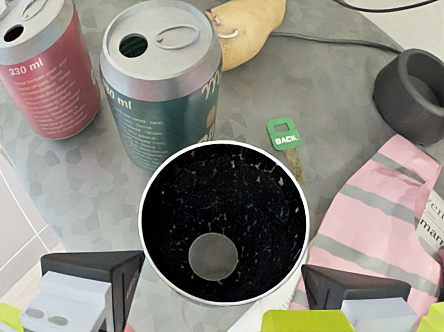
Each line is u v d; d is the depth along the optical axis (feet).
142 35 0.576
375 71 1.071
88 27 1.035
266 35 0.949
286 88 1.003
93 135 0.891
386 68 0.976
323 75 1.037
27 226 3.593
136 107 0.567
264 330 0.279
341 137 0.959
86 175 0.847
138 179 0.857
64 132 0.816
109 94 0.583
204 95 0.593
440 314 0.306
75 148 0.872
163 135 0.646
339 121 0.978
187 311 0.748
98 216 0.811
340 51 1.086
